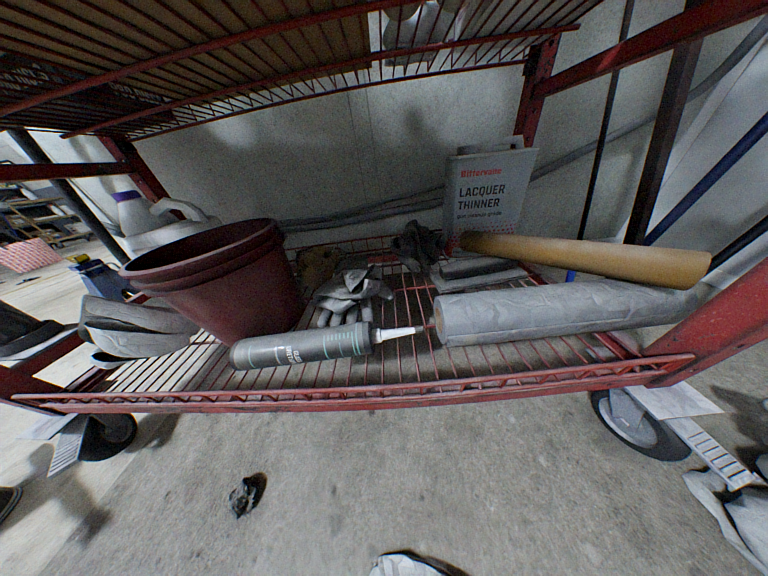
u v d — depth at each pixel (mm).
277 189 563
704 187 374
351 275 360
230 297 233
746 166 406
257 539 230
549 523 211
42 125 266
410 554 207
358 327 251
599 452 255
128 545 233
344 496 257
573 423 288
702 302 436
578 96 428
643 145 487
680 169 514
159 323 285
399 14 188
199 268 197
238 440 332
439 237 363
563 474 243
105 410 266
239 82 273
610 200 584
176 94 268
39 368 266
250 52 212
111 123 293
